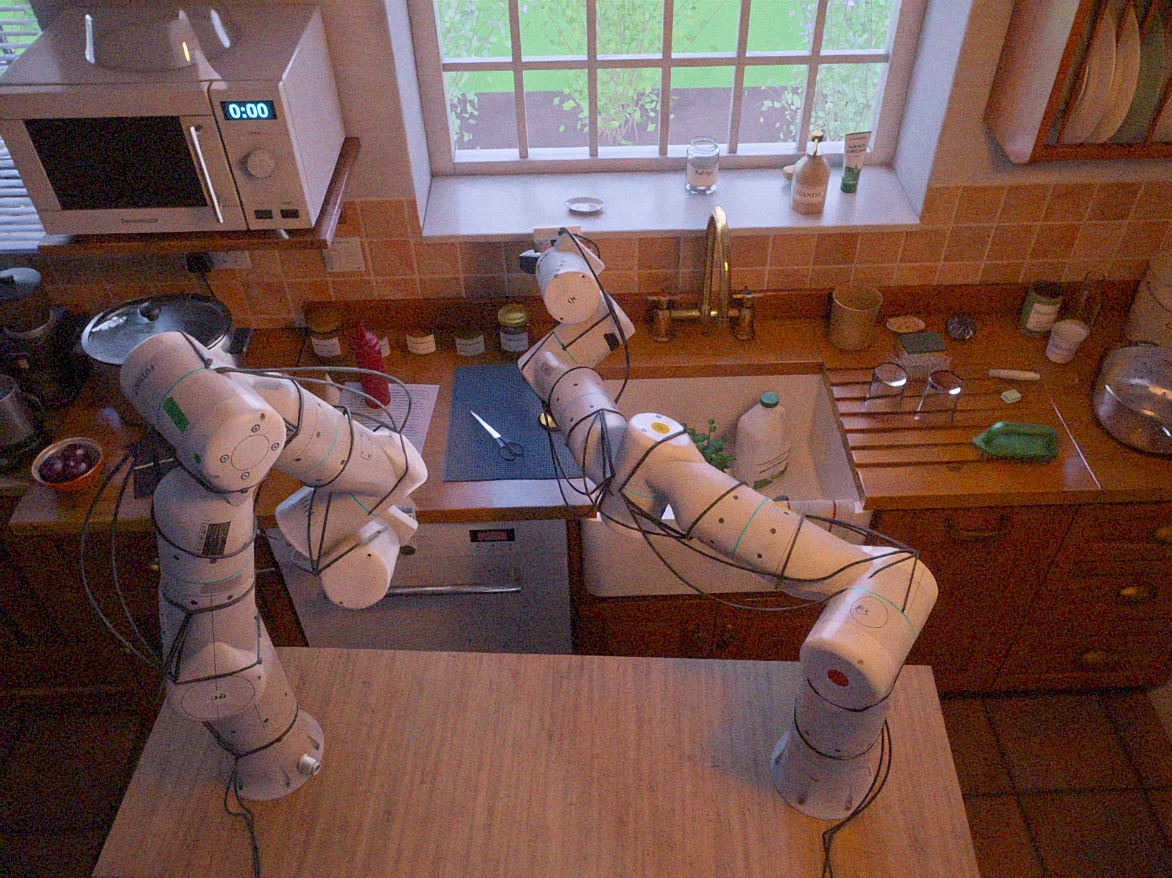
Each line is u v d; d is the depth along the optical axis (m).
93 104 1.521
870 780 1.517
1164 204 2.145
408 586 1.977
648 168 2.309
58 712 2.517
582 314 1.694
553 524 1.926
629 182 2.270
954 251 2.210
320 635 2.160
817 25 2.103
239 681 1.229
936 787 1.522
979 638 2.280
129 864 1.442
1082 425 2.026
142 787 1.529
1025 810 2.310
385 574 1.394
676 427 1.461
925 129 2.097
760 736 1.587
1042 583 2.127
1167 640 2.311
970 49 1.895
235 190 1.633
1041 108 1.739
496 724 1.605
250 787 1.505
